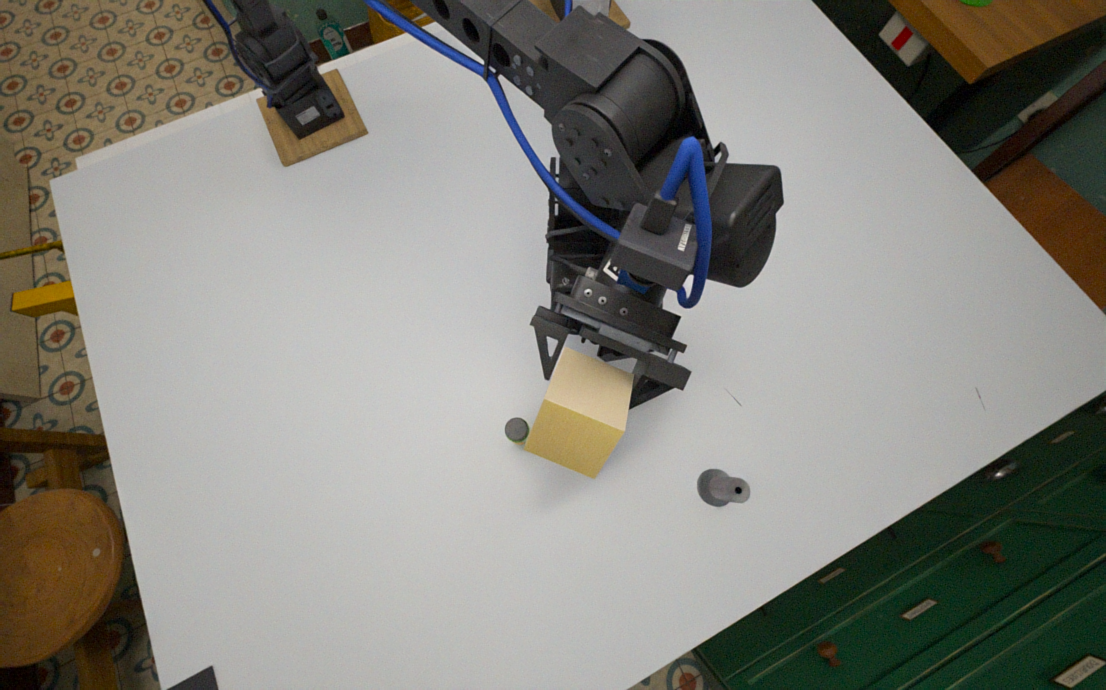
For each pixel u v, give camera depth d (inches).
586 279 12.44
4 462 51.99
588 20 10.24
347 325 27.65
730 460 25.21
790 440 25.52
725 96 32.65
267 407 26.20
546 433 12.61
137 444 25.62
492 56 11.34
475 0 10.59
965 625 27.88
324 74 32.73
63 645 31.44
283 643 22.71
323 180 30.72
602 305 12.51
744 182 9.96
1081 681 21.58
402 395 26.37
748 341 27.24
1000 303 27.88
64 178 30.86
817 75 33.18
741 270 11.13
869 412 25.96
